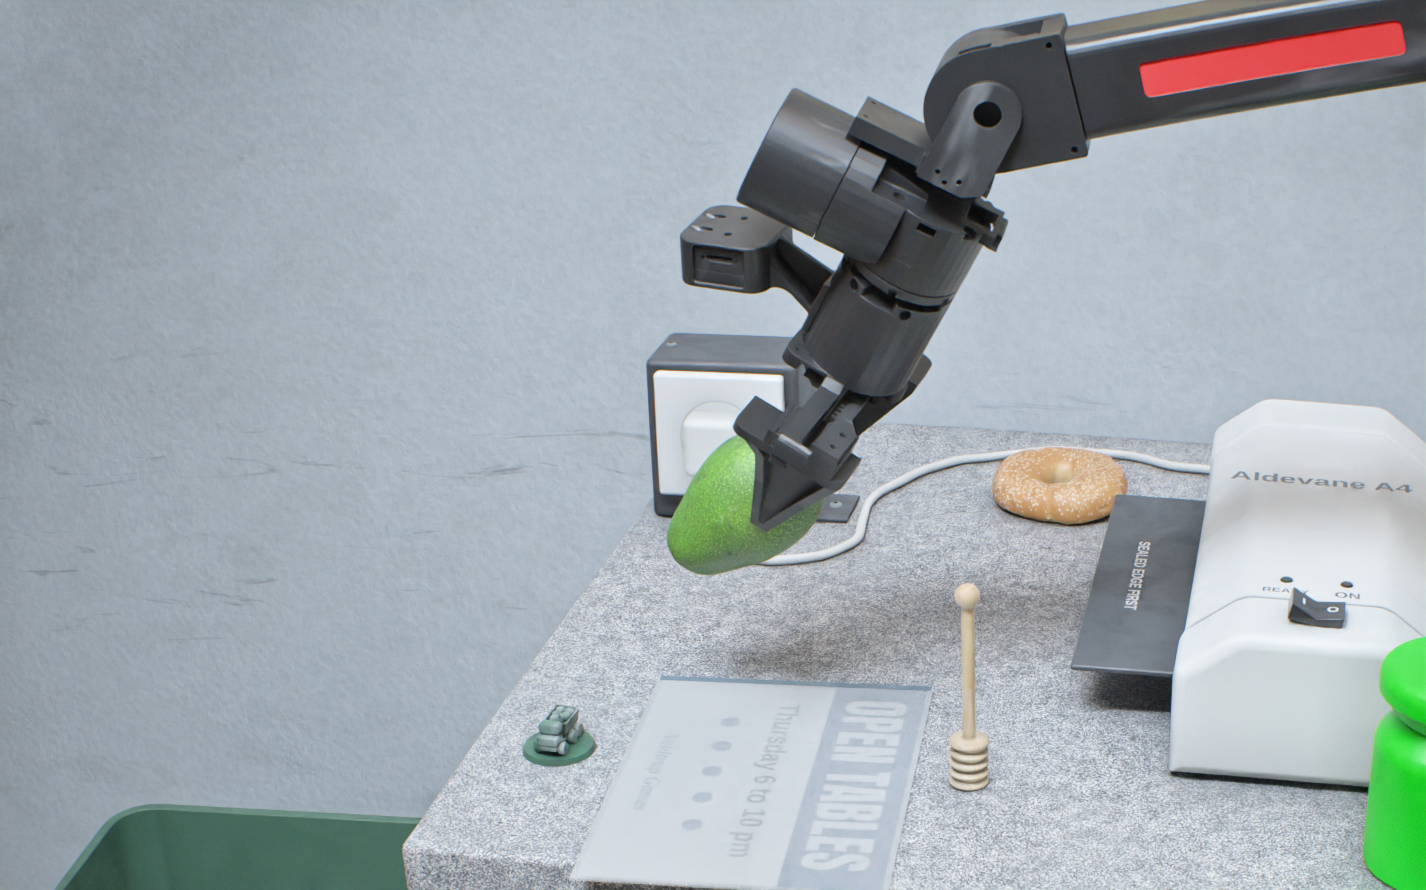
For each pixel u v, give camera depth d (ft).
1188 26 3.219
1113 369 5.251
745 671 4.253
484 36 5.123
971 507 4.917
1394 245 4.967
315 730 6.185
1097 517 4.817
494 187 5.311
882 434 5.309
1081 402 5.307
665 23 5.033
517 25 5.095
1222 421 5.261
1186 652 3.804
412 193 5.355
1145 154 4.980
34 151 5.472
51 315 5.702
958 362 5.317
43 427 5.877
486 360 5.542
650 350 5.449
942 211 3.438
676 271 5.336
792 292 3.613
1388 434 4.544
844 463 3.633
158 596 6.072
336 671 6.077
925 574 4.616
